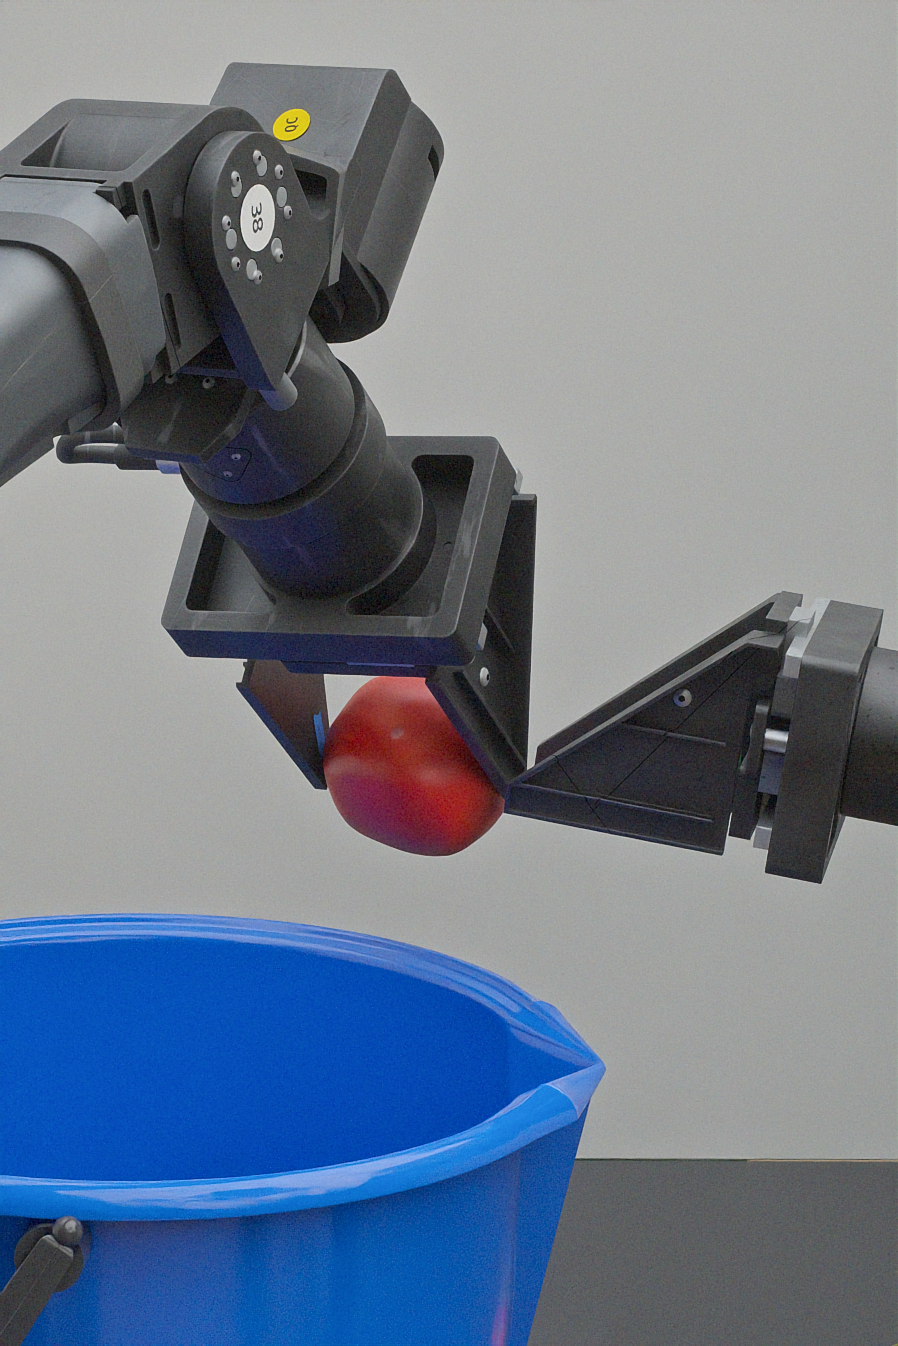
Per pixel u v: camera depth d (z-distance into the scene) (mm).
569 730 1138
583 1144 1704
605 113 1598
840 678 1039
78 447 1040
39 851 1654
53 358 853
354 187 956
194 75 1582
